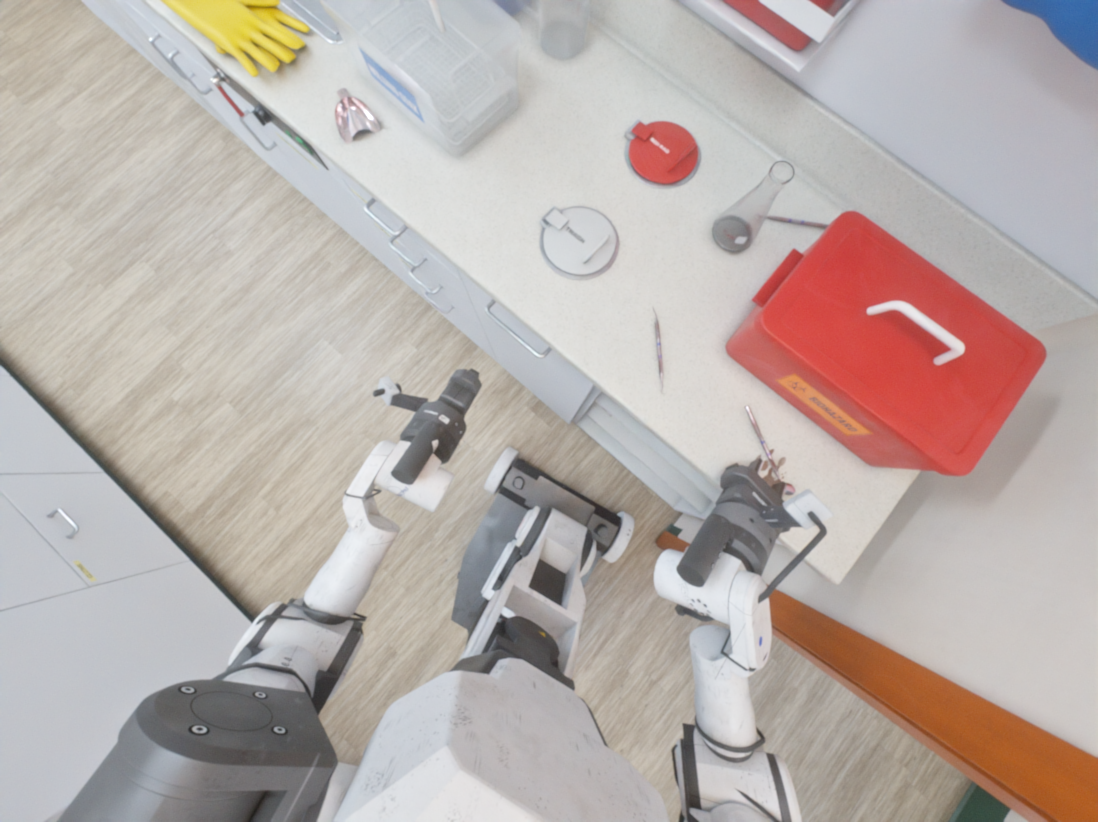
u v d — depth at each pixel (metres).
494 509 1.309
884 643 0.540
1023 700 0.391
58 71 1.738
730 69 0.639
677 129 0.692
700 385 0.632
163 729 0.190
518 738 0.266
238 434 1.506
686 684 1.392
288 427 1.512
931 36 0.471
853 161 0.621
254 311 1.581
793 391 0.586
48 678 0.836
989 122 0.493
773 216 0.671
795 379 0.557
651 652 1.406
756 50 0.603
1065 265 0.549
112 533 1.212
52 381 1.528
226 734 0.205
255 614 1.409
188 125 1.705
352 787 0.217
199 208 1.646
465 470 1.495
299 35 0.723
